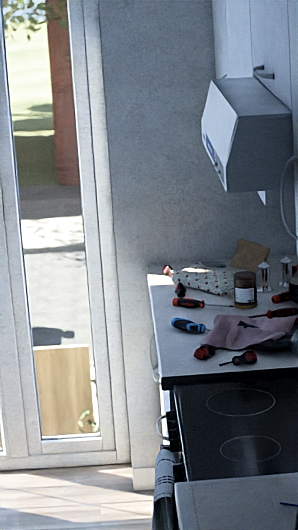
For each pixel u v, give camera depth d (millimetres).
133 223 4130
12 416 4570
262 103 2463
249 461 2640
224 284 3826
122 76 3983
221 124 2538
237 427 2826
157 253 4164
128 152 4058
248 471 2591
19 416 4571
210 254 4173
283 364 3169
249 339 3298
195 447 2732
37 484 4509
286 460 2631
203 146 4062
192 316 3608
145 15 3927
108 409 4589
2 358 4500
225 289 3795
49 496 4404
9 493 4445
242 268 4055
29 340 4496
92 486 4468
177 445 2912
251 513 2368
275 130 2337
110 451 4631
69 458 4630
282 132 2339
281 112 2335
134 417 4340
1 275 4406
